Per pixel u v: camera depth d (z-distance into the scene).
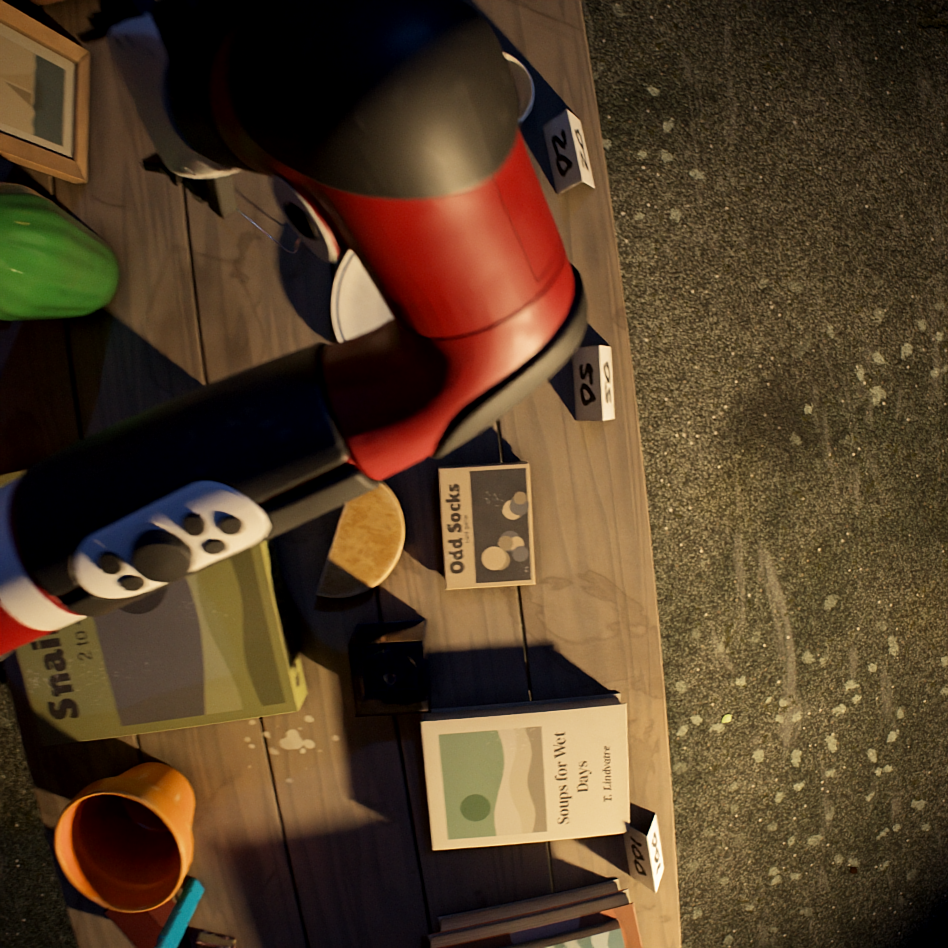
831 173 1.578
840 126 1.569
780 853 1.710
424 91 0.269
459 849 0.915
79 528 0.396
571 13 0.833
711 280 1.594
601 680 0.899
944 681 1.682
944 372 1.620
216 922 0.920
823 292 1.600
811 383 1.617
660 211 1.580
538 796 0.874
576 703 0.890
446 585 0.856
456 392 0.372
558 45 0.836
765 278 1.596
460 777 0.871
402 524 0.854
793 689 1.675
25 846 1.678
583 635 0.894
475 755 0.869
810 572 1.652
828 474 1.634
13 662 0.886
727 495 1.634
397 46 0.262
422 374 0.374
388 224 0.310
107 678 0.826
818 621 1.662
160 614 0.821
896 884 1.727
